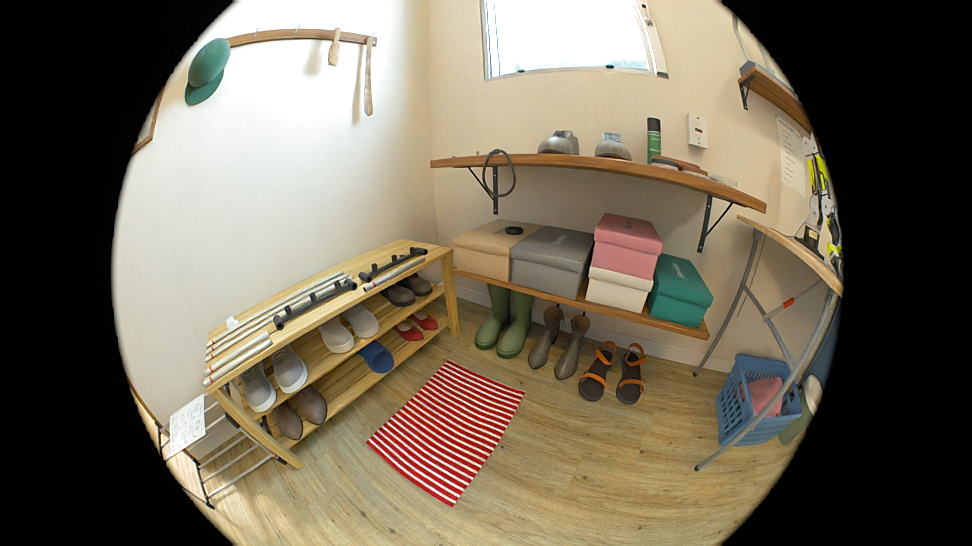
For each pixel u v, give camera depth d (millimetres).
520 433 617
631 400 623
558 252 638
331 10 304
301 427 474
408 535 284
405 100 857
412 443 578
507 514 362
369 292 608
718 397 462
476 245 750
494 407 713
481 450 560
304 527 188
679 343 734
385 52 644
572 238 761
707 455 296
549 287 662
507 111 805
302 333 441
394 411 697
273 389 414
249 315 465
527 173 887
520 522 333
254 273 526
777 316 328
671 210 608
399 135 908
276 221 567
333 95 572
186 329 267
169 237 189
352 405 695
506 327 1139
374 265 674
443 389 793
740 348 508
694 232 575
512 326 990
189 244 275
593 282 589
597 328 964
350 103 648
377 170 876
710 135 386
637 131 567
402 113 874
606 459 469
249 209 465
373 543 231
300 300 558
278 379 413
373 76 667
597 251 555
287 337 405
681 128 455
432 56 828
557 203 870
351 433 583
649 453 430
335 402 611
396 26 595
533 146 820
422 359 949
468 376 848
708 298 387
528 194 924
